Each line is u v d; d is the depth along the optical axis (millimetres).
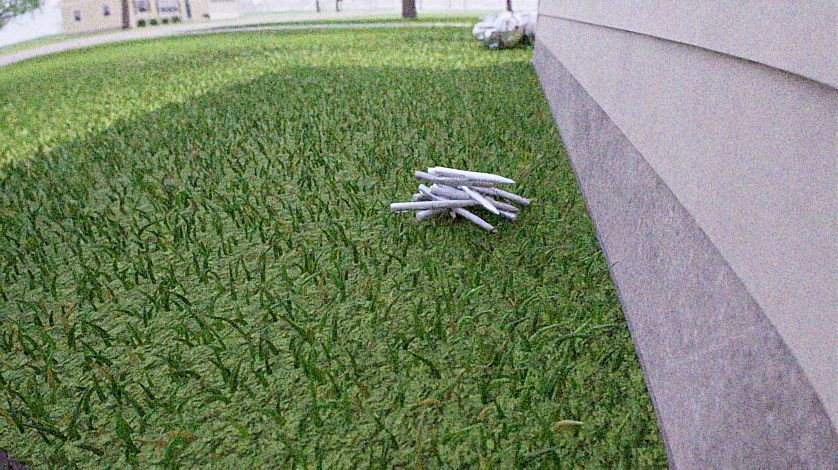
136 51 3995
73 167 867
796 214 183
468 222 615
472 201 593
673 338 313
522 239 569
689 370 280
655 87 400
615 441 296
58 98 1723
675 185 329
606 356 365
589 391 343
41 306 418
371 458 279
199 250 531
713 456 230
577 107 834
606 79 600
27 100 1711
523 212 631
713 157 273
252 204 676
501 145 908
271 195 705
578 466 284
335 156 887
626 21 496
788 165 193
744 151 236
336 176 783
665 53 381
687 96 325
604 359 366
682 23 326
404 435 310
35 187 767
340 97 1458
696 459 249
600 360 368
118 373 356
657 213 373
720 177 261
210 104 1369
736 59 253
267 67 2271
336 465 288
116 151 959
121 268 509
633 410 324
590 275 472
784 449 168
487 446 301
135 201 655
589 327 413
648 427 309
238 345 393
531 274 496
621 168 499
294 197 699
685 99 328
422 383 354
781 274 189
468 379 357
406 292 466
